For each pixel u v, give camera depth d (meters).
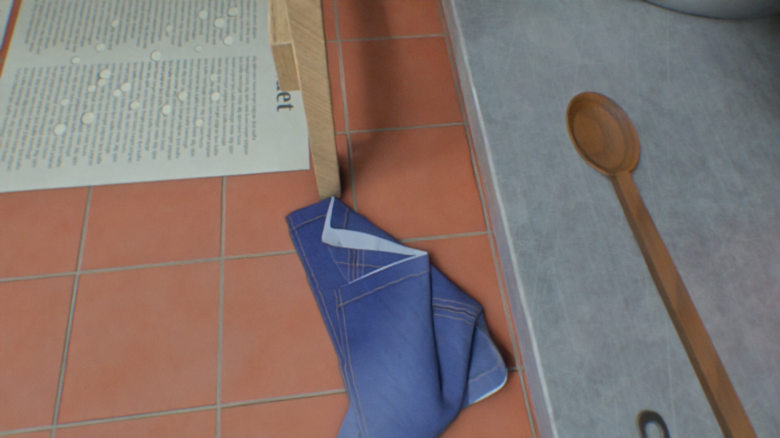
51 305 0.513
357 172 0.597
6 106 0.612
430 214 0.577
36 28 0.667
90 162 0.585
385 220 0.572
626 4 0.457
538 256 0.346
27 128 0.600
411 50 0.683
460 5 0.447
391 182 0.593
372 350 0.496
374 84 0.655
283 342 0.508
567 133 0.392
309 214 0.564
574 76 0.417
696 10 0.446
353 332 0.508
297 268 0.542
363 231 0.550
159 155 0.593
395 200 0.583
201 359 0.497
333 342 0.509
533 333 0.323
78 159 0.586
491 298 0.538
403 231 0.567
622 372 0.315
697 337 0.317
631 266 0.346
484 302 0.536
